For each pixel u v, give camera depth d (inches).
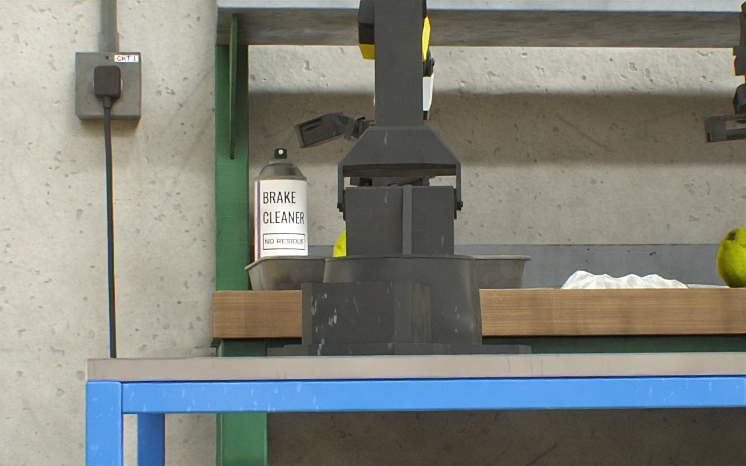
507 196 100.56
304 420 98.68
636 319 72.59
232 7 87.89
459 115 100.64
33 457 97.22
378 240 61.05
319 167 99.72
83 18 99.11
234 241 97.00
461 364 52.32
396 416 99.15
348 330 54.18
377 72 62.36
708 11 90.05
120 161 98.75
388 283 54.05
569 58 101.43
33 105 98.53
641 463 100.20
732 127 102.01
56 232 98.17
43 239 98.08
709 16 91.01
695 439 100.57
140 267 98.45
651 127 101.58
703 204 101.55
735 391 52.68
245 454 71.98
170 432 97.97
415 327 54.85
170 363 51.94
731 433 100.78
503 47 101.13
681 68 101.98
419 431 99.20
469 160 100.51
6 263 97.81
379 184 75.27
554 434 99.87
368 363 52.20
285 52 100.00
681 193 101.47
